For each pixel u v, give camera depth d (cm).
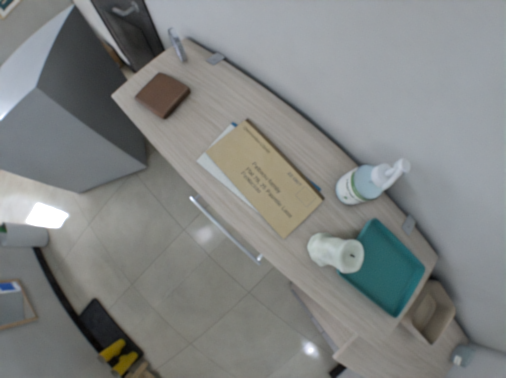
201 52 45.3
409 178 29.4
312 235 34.9
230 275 122.4
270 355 107.7
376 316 30.5
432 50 12.6
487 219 17.0
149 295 117.9
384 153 30.9
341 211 35.9
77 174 107.3
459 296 32.8
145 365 98.7
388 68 19.1
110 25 90.9
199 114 40.7
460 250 26.0
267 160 37.7
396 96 21.2
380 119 26.5
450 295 37.1
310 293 32.4
